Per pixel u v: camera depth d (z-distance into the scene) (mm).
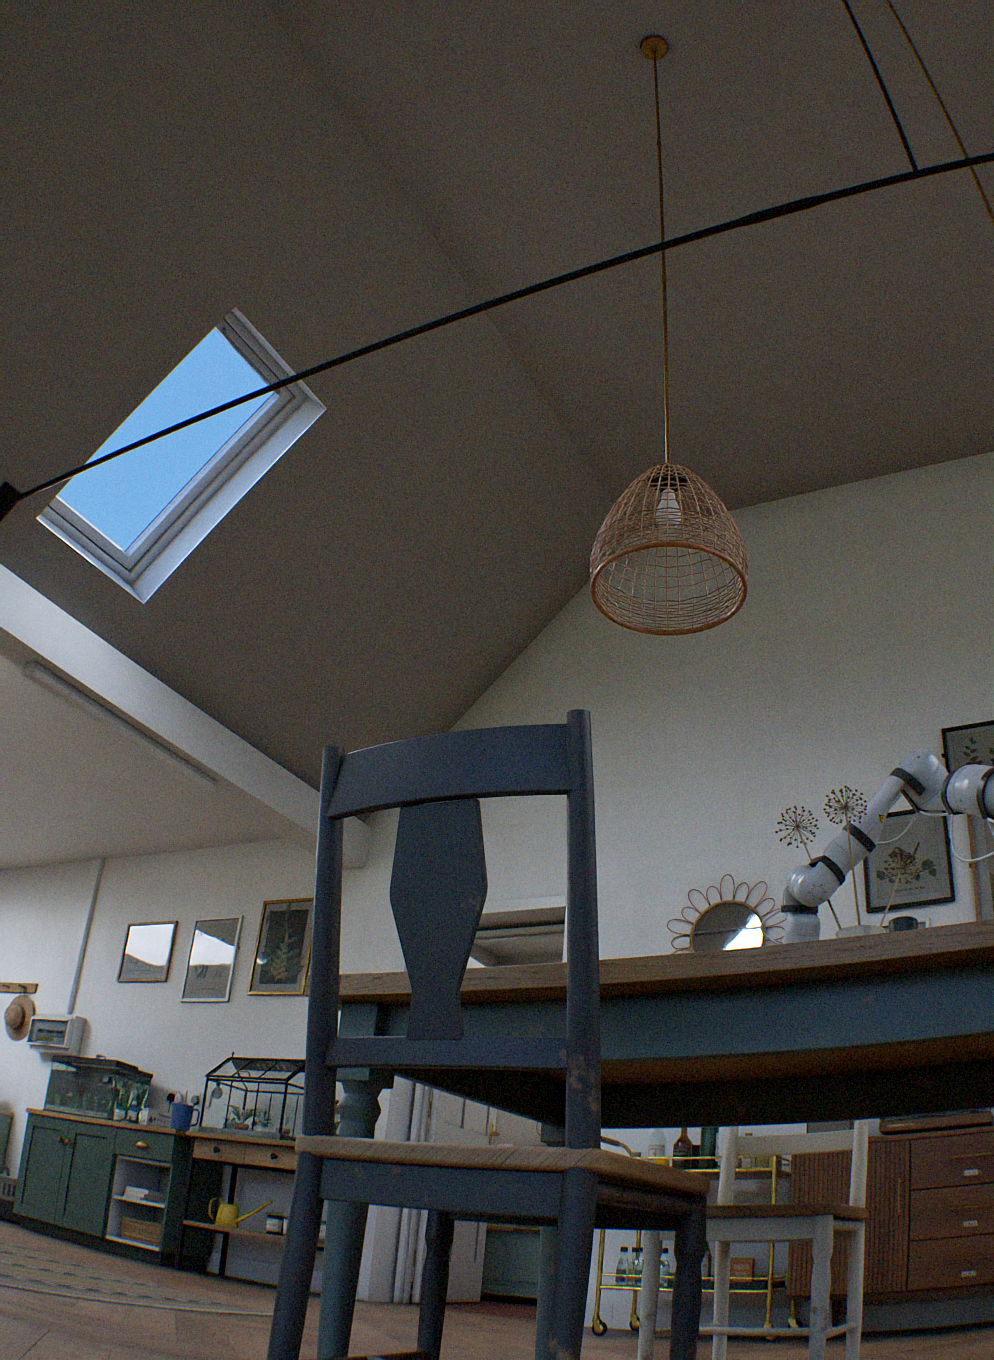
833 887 1964
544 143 4035
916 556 5240
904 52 3444
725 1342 2153
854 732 4947
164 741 4754
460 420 5104
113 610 4513
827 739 4999
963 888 4328
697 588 5813
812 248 4355
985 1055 1796
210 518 4658
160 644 4744
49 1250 4059
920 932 1249
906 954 1245
